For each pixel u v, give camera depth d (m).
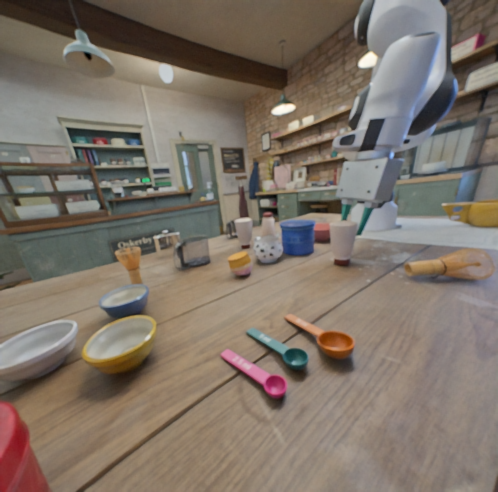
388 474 0.165
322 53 3.229
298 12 2.617
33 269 1.646
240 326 0.344
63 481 0.185
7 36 2.618
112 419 0.224
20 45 2.742
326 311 0.356
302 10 2.601
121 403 0.239
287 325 0.332
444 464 0.169
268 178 4.543
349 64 2.982
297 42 3.101
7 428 0.134
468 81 2.158
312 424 0.196
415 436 0.184
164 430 0.206
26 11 2.059
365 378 0.234
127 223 1.929
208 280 0.539
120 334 0.319
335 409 0.206
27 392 0.274
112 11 2.341
